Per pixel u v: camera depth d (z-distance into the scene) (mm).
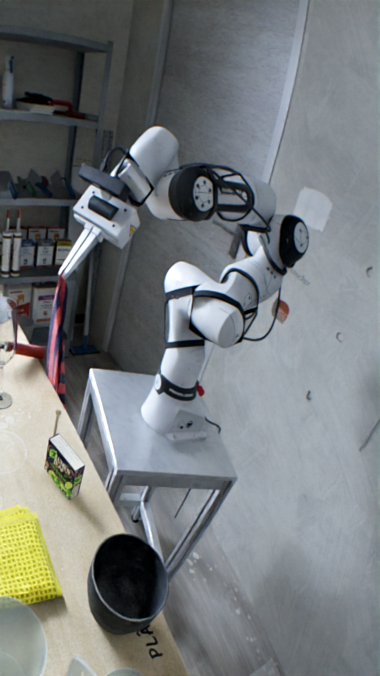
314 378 1015
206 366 1575
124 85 1520
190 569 1567
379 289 691
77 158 1805
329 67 531
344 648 994
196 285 766
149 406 1029
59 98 1545
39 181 1721
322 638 1097
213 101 1085
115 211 657
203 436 1024
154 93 1349
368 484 865
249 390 1329
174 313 850
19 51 1335
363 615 912
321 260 868
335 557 1026
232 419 1454
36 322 2322
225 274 778
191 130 1262
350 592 967
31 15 1209
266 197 669
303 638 1192
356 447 895
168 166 640
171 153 615
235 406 1423
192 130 1257
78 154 1789
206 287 751
